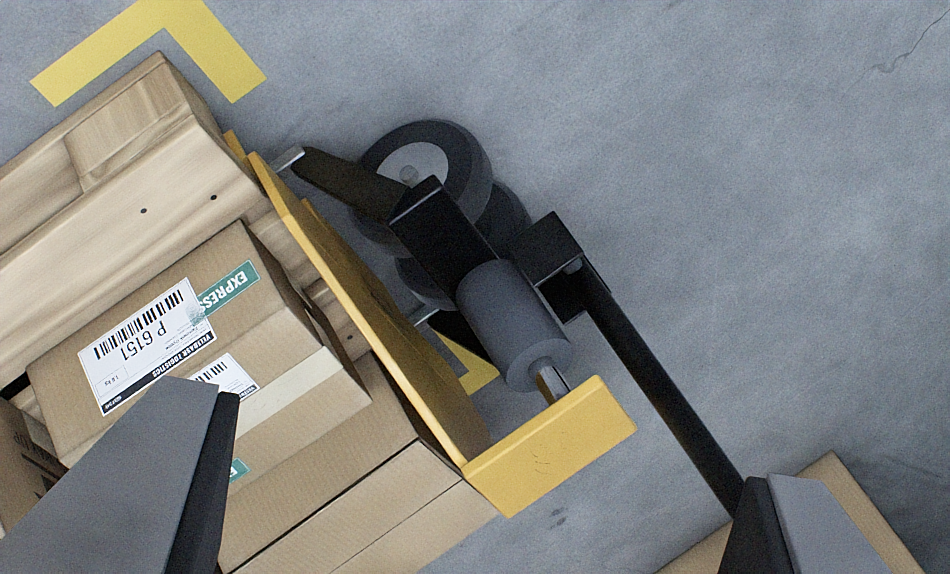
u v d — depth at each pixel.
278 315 1.740
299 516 2.000
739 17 2.183
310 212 1.952
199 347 1.751
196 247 1.863
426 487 2.051
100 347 1.805
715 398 2.792
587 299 1.887
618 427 1.839
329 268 1.784
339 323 2.022
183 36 1.810
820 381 2.911
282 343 1.771
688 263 2.501
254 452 1.875
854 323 2.830
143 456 0.131
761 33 2.223
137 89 1.785
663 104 2.234
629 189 2.323
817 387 2.920
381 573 2.138
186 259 1.827
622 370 2.614
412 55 1.979
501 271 1.931
